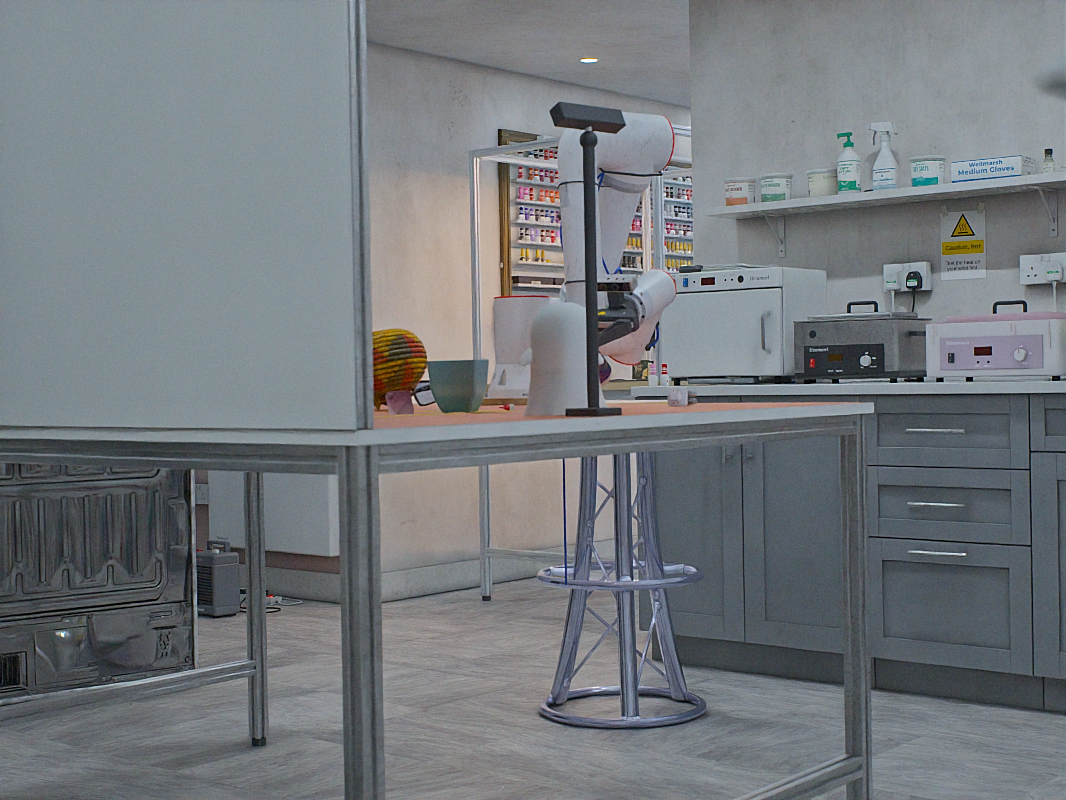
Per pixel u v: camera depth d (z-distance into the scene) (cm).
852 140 505.0
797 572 458.1
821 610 453.0
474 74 684.1
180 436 206.1
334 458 189.6
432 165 663.6
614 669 484.2
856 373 453.0
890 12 495.2
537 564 711.4
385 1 567.8
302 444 190.7
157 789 351.4
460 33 622.9
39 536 438.1
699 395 476.4
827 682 457.7
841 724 403.1
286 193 190.7
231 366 198.1
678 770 359.5
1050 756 365.9
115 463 217.2
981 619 420.8
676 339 499.1
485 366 262.5
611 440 225.7
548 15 594.7
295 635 560.2
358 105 185.7
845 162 490.5
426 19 597.5
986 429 418.8
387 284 642.9
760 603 465.7
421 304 657.9
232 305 197.7
